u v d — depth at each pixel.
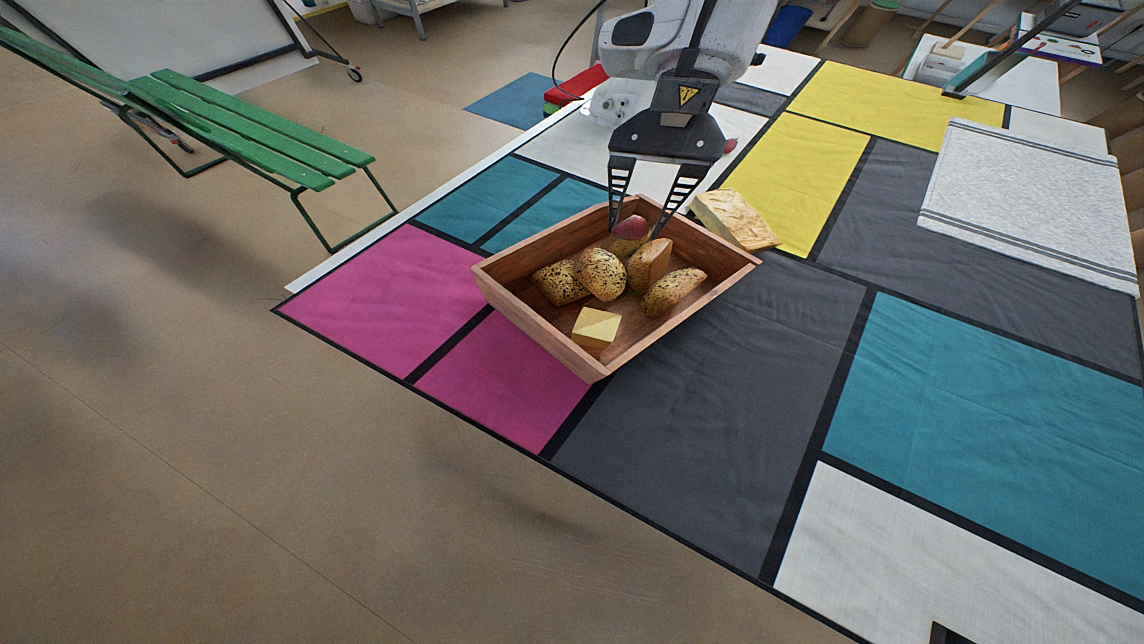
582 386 0.427
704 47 0.223
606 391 0.425
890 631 0.317
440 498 1.058
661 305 0.416
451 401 0.410
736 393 0.431
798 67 0.912
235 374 1.231
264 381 1.223
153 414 1.148
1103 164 0.728
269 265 1.486
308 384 1.224
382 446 1.128
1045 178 0.693
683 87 0.204
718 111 0.779
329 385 1.226
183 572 0.939
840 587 0.333
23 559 0.939
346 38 2.620
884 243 0.582
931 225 0.605
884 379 0.450
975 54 1.698
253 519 1.009
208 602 0.910
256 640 0.876
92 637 0.866
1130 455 0.412
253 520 1.008
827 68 0.917
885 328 0.492
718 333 0.475
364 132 2.013
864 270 0.548
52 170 1.732
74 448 1.085
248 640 0.876
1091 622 0.327
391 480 1.078
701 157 0.279
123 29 1.570
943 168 0.696
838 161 0.699
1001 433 0.419
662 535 1.034
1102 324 0.513
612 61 0.265
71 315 1.322
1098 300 0.537
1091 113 2.528
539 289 0.482
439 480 1.084
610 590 0.960
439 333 0.456
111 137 1.886
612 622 0.925
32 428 1.110
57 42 1.458
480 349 0.447
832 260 0.556
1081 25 2.083
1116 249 0.592
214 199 1.677
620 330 0.462
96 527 0.983
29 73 2.178
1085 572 0.348
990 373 0.462
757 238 0.518
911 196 0.651
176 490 1.038
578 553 1.001
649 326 0.467
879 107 0.821
